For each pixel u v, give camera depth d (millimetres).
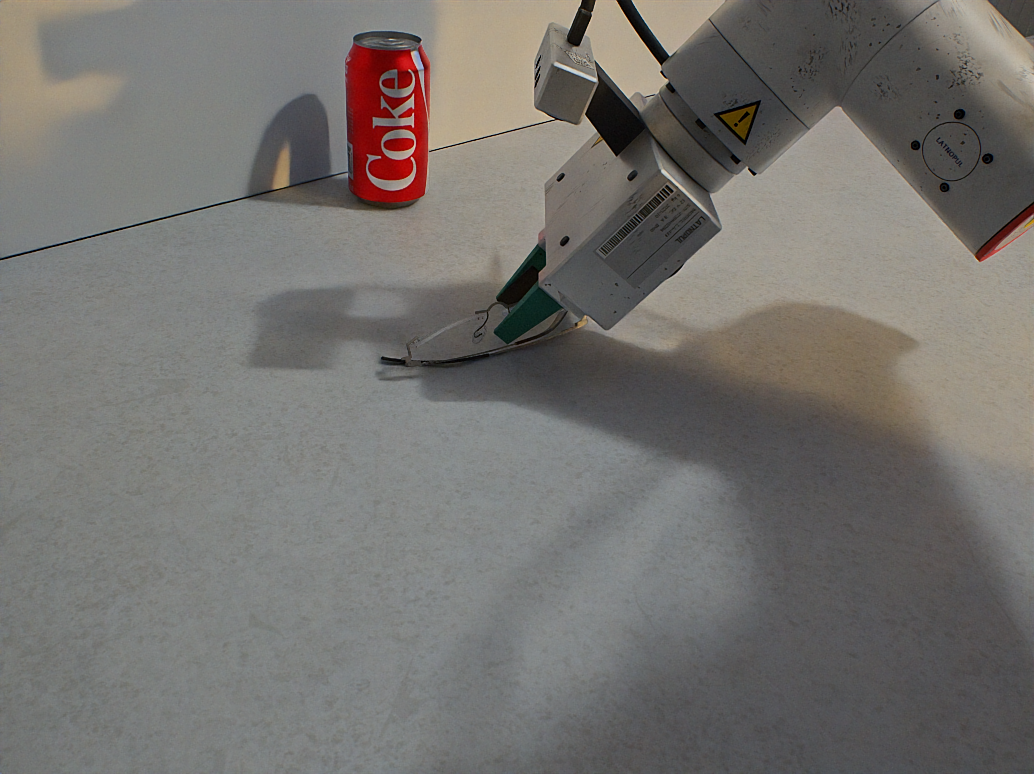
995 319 671
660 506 479
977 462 526
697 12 1086
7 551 426
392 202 764
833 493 496
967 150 454
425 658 389
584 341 612
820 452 526
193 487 470
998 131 446
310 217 750
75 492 462
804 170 907
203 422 516
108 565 423
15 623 392
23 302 613
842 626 418
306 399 540
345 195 791
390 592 419
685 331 631
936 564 455
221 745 350
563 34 544
